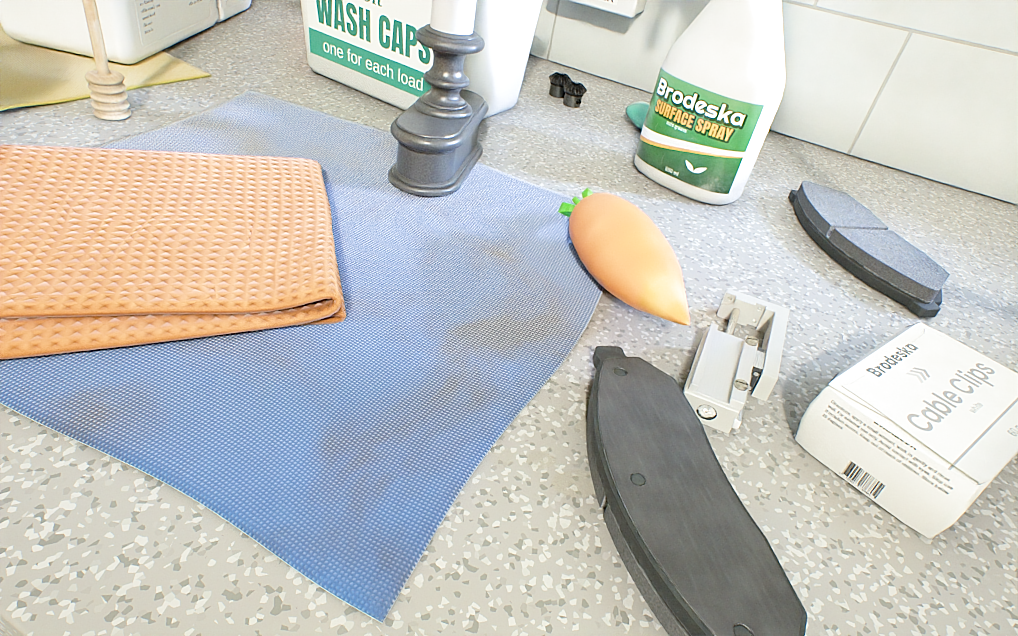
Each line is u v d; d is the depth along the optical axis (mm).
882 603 228
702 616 195
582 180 466
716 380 288
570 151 504
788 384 316
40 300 262
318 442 243
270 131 446
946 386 277
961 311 399
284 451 237
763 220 459
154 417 240
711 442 277
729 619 195
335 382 269
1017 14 500
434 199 407
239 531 211
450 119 413
